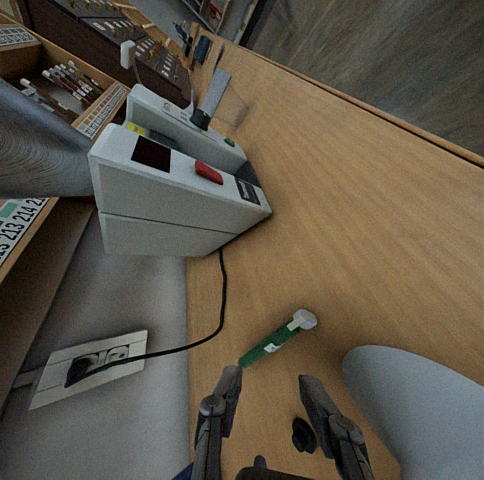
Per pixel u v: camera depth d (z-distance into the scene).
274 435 0.143
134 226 0.163
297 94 0.197
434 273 0.085
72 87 0.447
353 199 0.124
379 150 0.116
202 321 0.300
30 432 0.195
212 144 0.212
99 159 0.088
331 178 0.142
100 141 0.094
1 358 0.205
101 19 0.679
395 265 0.098
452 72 0.673
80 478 0.196
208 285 0.306
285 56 1.683
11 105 0.116
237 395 0.084
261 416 0.157
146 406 0.259
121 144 0.101
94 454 0.210
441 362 0.079
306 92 0.186
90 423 0.222
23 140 0.121
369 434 0.094
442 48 0.711
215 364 0.239
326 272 0.131
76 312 0.276
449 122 0.655
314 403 0.071
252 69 0.317
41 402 0.189
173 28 2.528
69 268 0.305
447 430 0.062
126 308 0.319
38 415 0.204
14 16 0.547
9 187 0.137
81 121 0.367
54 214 0.330
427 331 0.084
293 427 0.125
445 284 0.082
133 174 0.101
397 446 0.063
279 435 0.139
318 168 0.155
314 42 1.370
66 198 0.362
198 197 0.133
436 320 0.082
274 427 0.144
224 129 0.386
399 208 0.101
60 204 0.347
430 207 0.091
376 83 0.908
